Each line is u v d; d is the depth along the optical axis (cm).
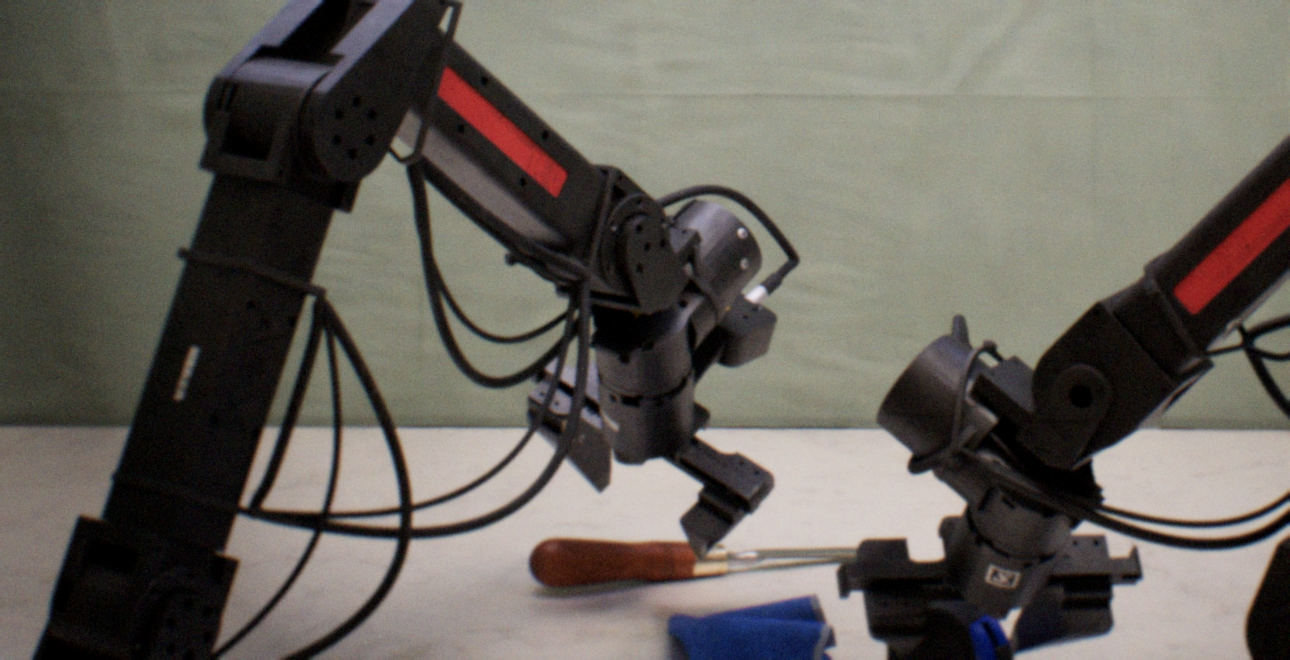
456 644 189.6
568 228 177.4
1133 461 232.6
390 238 238.8
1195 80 239.1
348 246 238.5
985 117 239.1
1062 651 189.4
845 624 194.1
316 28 169.8
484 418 240.6
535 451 233.6
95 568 157.1
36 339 239.1
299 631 191.7
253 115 161.5
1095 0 237.9
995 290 240.7
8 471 226.7
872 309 240.2
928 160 239.4
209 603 156.5
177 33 236.7
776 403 241.3
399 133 171.6
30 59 236.4
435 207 238.6
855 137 238.6
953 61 238.7
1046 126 238.8
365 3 168.1
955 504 220.7
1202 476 228.7
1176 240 240.7
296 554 207.4
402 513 162.7
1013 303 240.6
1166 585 202.6
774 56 238.0
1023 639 177.7
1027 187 239.4
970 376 164.7
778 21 237.7
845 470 229.3
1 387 239.4
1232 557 208.9
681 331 184.7
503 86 172.4
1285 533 214.5
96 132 236.7
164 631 154.3
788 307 240.3
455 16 166.1
